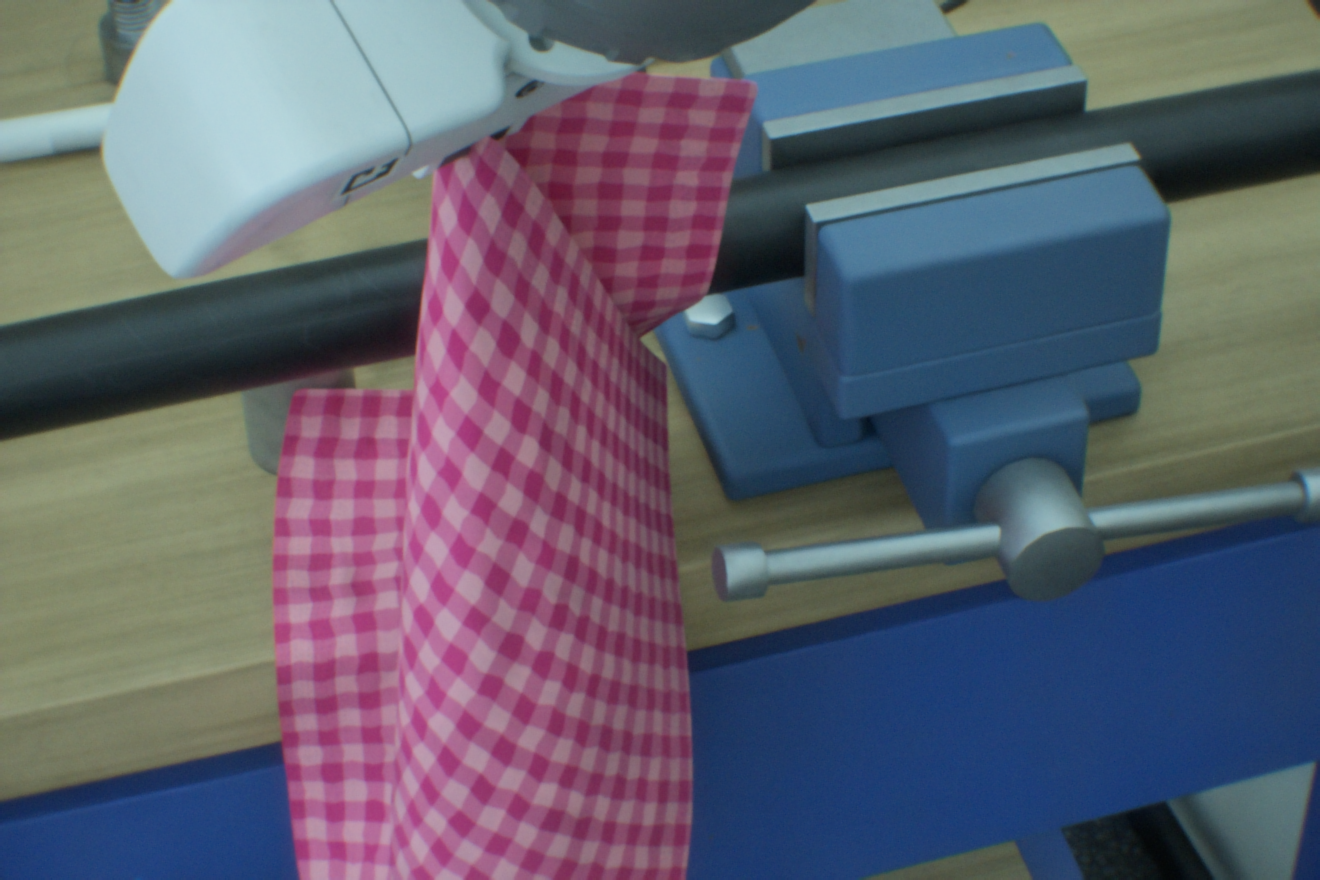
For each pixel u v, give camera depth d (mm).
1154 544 1043
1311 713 1117
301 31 622
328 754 926
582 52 649
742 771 1044
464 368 779
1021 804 1102
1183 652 1070
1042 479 861
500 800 839
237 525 940
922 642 1025
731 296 993
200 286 839
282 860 1008
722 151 802
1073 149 876
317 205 672
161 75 627
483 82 631
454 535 799
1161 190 886
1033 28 911
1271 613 1070
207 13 620
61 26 1143
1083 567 860
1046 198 850
